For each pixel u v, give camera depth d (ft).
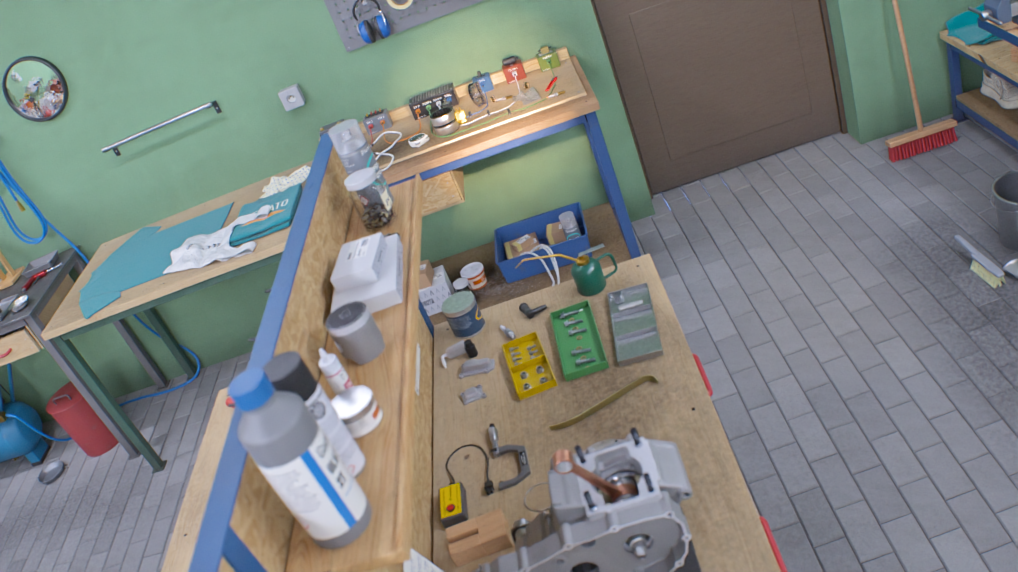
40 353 13.620
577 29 11.418
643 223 12.915
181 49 11.157
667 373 5.741
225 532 2.928
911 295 9.515
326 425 3.413
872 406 8.398
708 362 9.880
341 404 3.824
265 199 11.271
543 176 12.559
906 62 11.344
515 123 10.236
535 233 12.366
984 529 6.784
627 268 6.957
